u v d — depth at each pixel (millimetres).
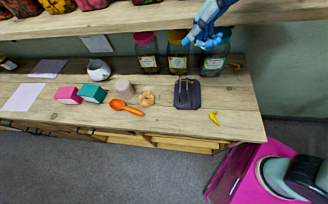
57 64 847
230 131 480
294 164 458
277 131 1266
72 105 659
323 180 348
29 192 1325
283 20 279
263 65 729
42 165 1449
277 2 277
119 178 1265
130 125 553
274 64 713
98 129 707
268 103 1079
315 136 1197
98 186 1257
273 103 1069
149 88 640
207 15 217
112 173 1298
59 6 395
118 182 1249
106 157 1388
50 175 1380
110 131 705
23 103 719
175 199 1116
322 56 632
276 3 275
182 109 549
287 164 522
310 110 1091
